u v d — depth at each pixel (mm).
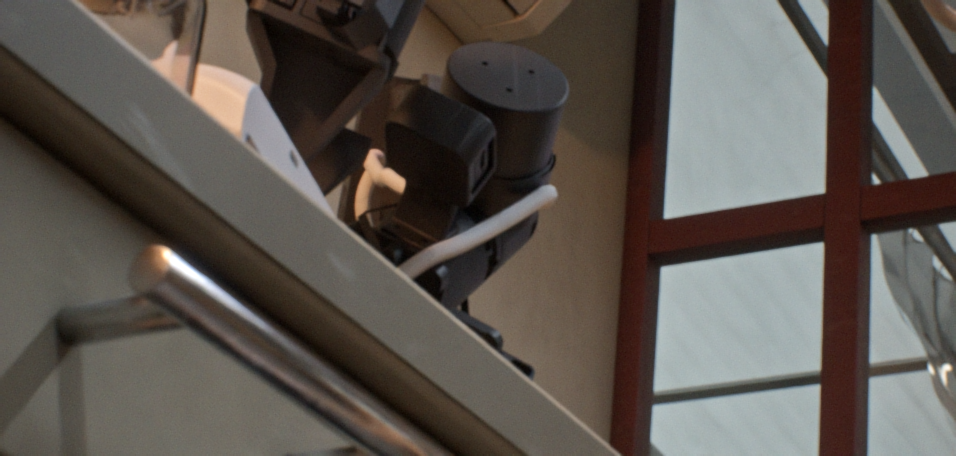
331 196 2985
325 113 942
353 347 640
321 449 608
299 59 944
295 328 632
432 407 674
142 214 578
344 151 1035
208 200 577
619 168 3802
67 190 548
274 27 932
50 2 532
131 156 554
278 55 944
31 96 528
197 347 586
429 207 1111
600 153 3744
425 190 1103
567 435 735
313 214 620
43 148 551
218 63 2797
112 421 550
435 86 1221
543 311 3476
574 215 3622
